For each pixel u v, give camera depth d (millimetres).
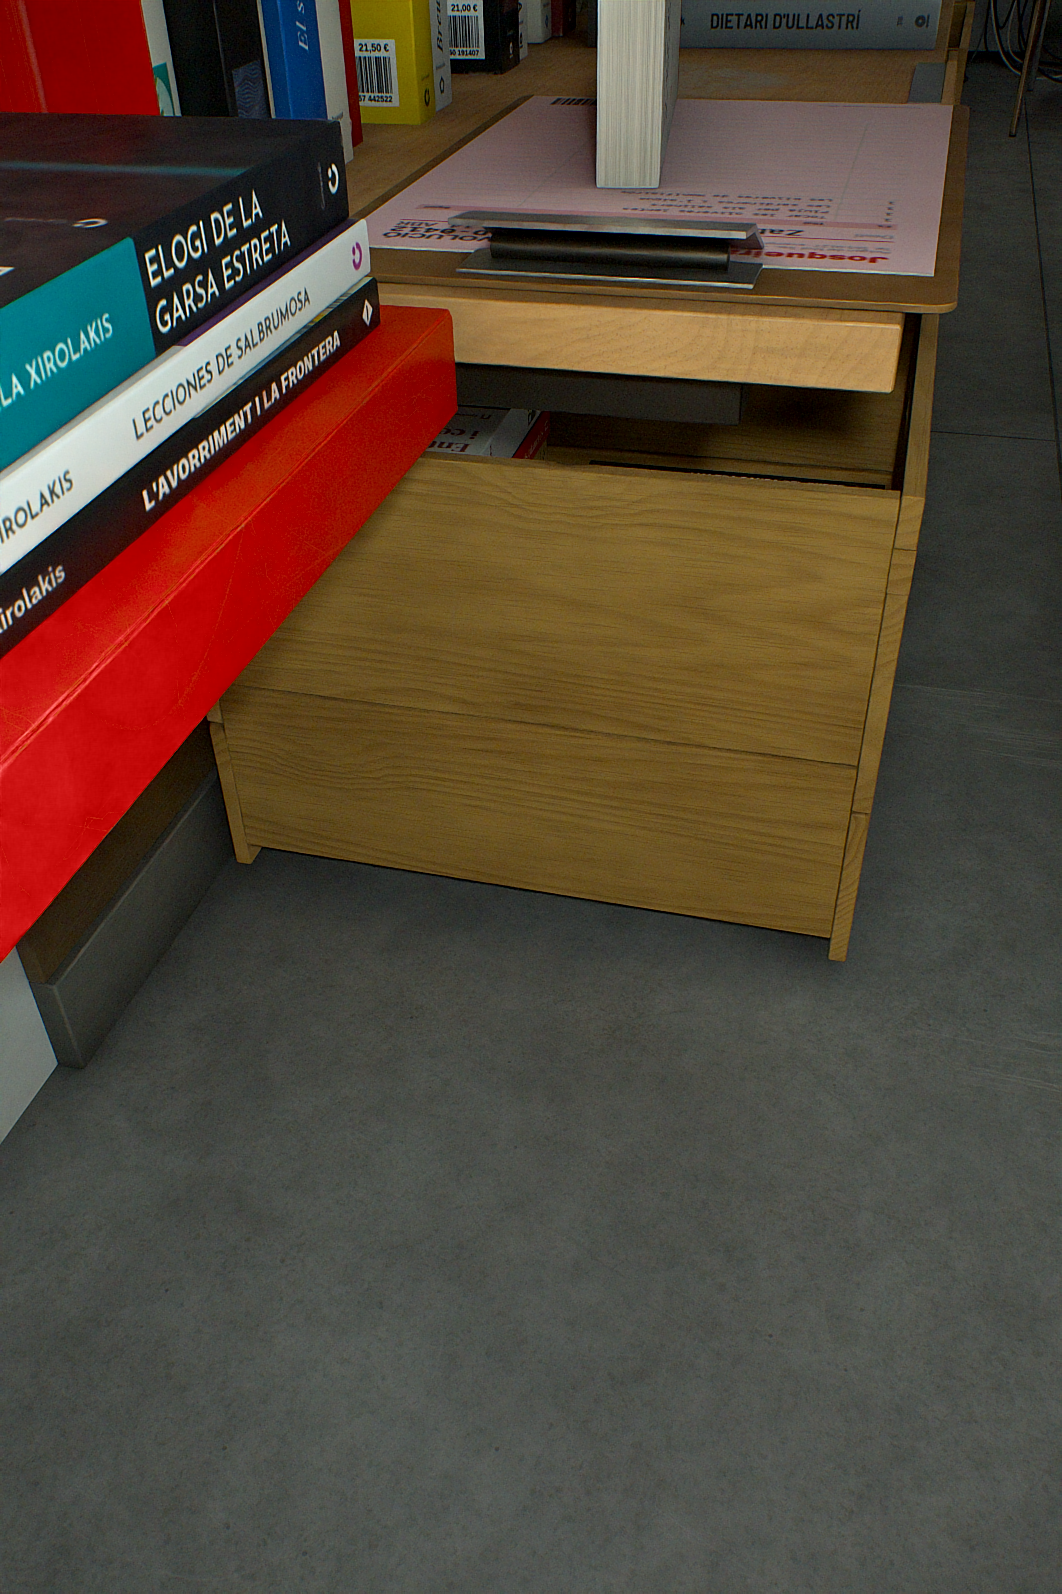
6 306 248
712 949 843
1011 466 1410
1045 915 859
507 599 719
